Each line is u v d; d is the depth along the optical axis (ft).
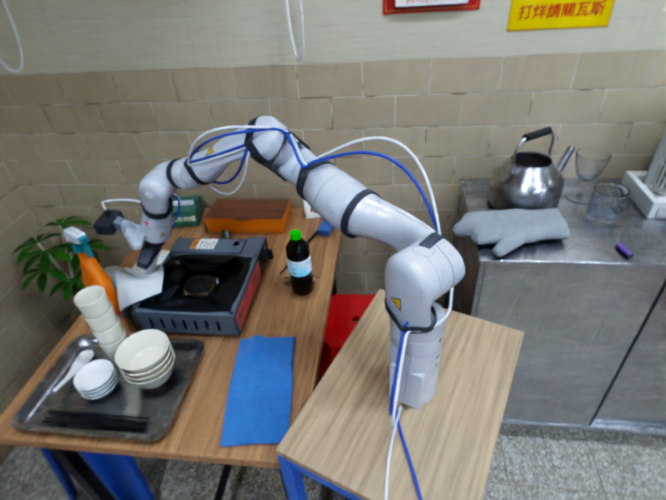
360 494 2.288
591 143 4.494
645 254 3.645
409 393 2.606
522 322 4.152
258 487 5.081
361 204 2.390
